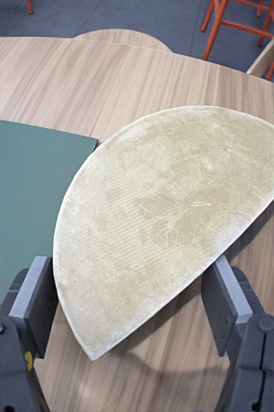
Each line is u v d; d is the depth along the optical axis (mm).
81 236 103
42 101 160
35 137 148
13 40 186
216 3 967
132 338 116
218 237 102
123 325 91
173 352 114
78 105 159
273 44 611
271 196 110
